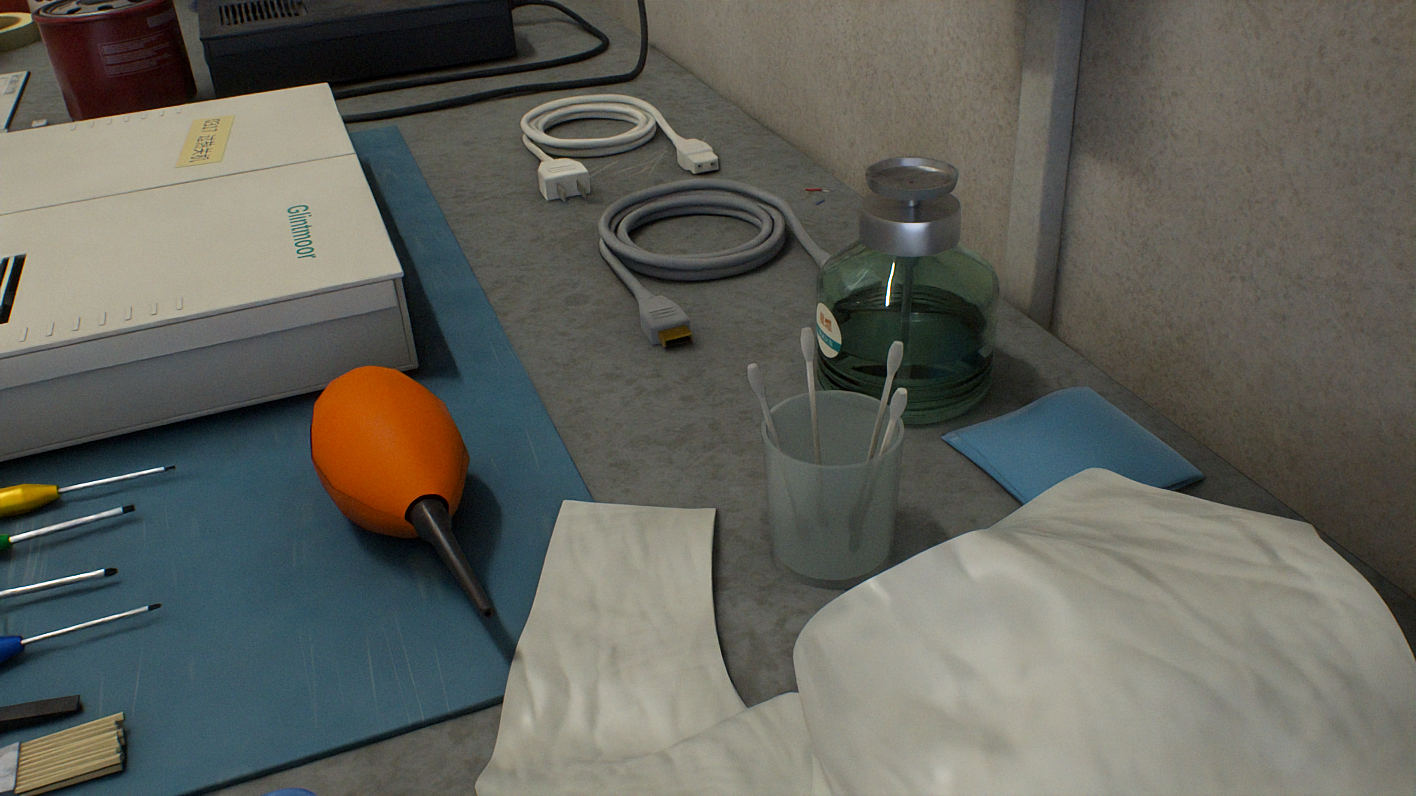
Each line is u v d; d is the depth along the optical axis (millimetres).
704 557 413
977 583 311
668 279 619
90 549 438
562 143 775
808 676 324
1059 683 287
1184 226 481
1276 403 456
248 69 915
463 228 690
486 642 387
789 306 588
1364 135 390
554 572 412
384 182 752
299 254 525
